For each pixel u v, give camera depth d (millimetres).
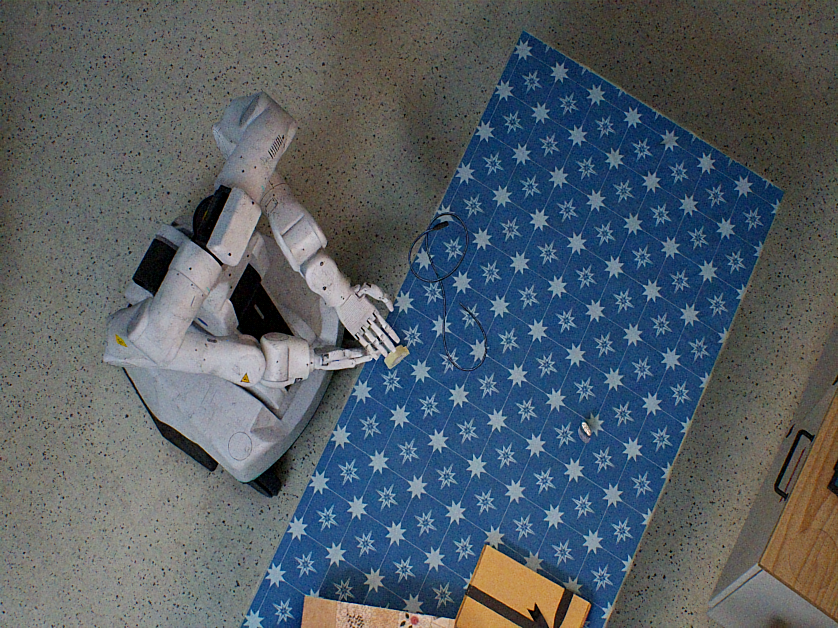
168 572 4422
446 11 4816
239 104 3484
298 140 4721
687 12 4811
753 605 3946
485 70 4769
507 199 3860
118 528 4452
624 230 3840
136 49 4796
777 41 4787
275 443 4141
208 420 4137
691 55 4777
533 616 3553
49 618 4393
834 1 4818
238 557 4431
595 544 3662
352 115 4738
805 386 4534
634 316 3789
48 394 4545
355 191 4682
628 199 3858
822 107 4736
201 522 4455
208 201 3331
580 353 3769
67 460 4499
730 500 4458
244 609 4397
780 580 3523
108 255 4642
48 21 4821
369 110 4741
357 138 4721
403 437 3725
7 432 4519
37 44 4804
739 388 4534
